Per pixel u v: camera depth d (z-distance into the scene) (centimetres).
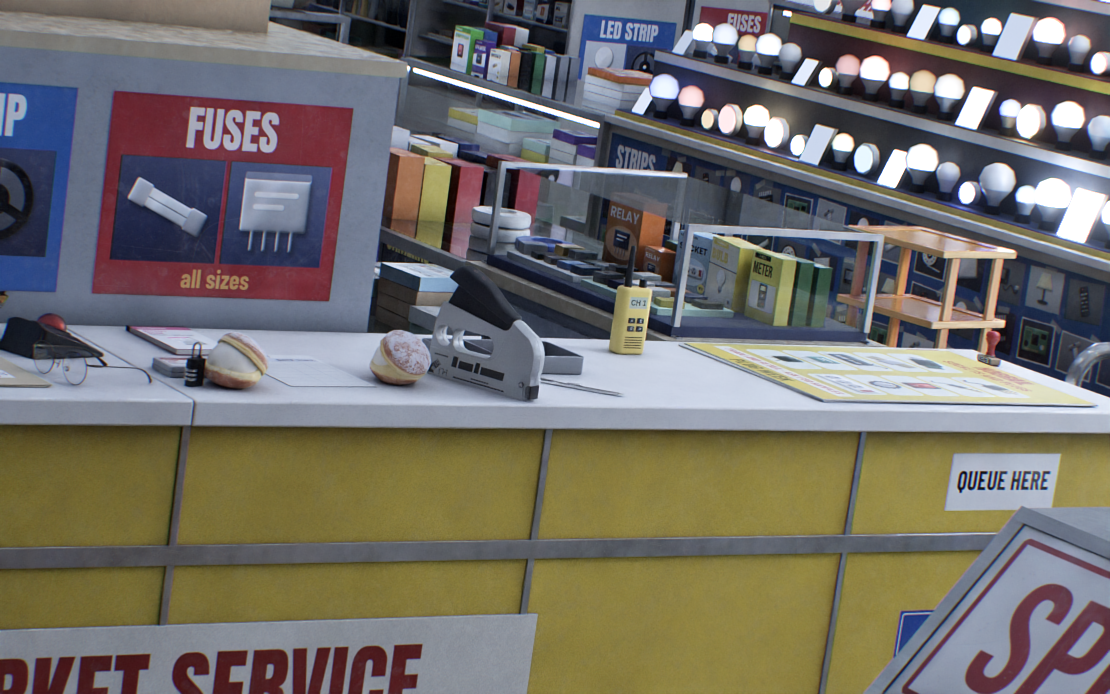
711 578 486.4
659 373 498.3
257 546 440.3
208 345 463.1
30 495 419.7
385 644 455.8
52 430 419.2
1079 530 209.7
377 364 457.0
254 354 437.0
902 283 652.1
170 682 437.8
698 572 484.7
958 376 532.2
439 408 449.4
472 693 466.3
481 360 463.7
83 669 429.8
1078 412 517.9
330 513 446.0
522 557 465.5
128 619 432.3
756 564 490.6
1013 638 206.5
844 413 490.5
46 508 421.5
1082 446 522.7
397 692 458.9
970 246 634.0
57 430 419.7
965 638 209.2
